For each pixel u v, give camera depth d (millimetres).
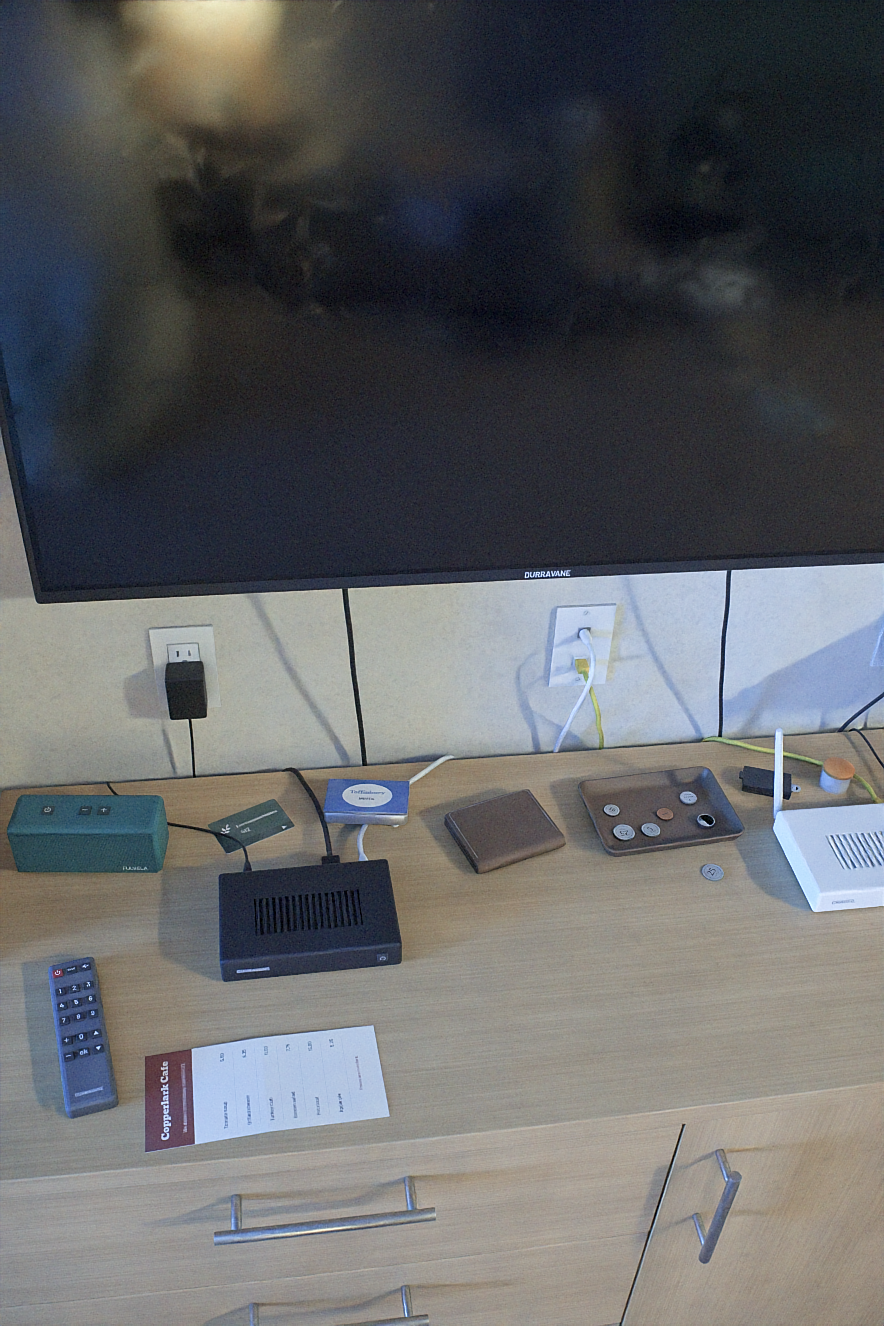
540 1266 1211
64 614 1231
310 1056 1064
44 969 1135
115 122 818
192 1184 1015
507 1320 1284
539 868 1271
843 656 1430
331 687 1343
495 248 915
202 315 913
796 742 1460
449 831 1308
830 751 1448
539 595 1307
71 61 790
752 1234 1241
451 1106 1031
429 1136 1007
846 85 874
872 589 1371
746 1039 1099
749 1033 1104
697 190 909
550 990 1139
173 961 1150
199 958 1155
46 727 1319
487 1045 1085
